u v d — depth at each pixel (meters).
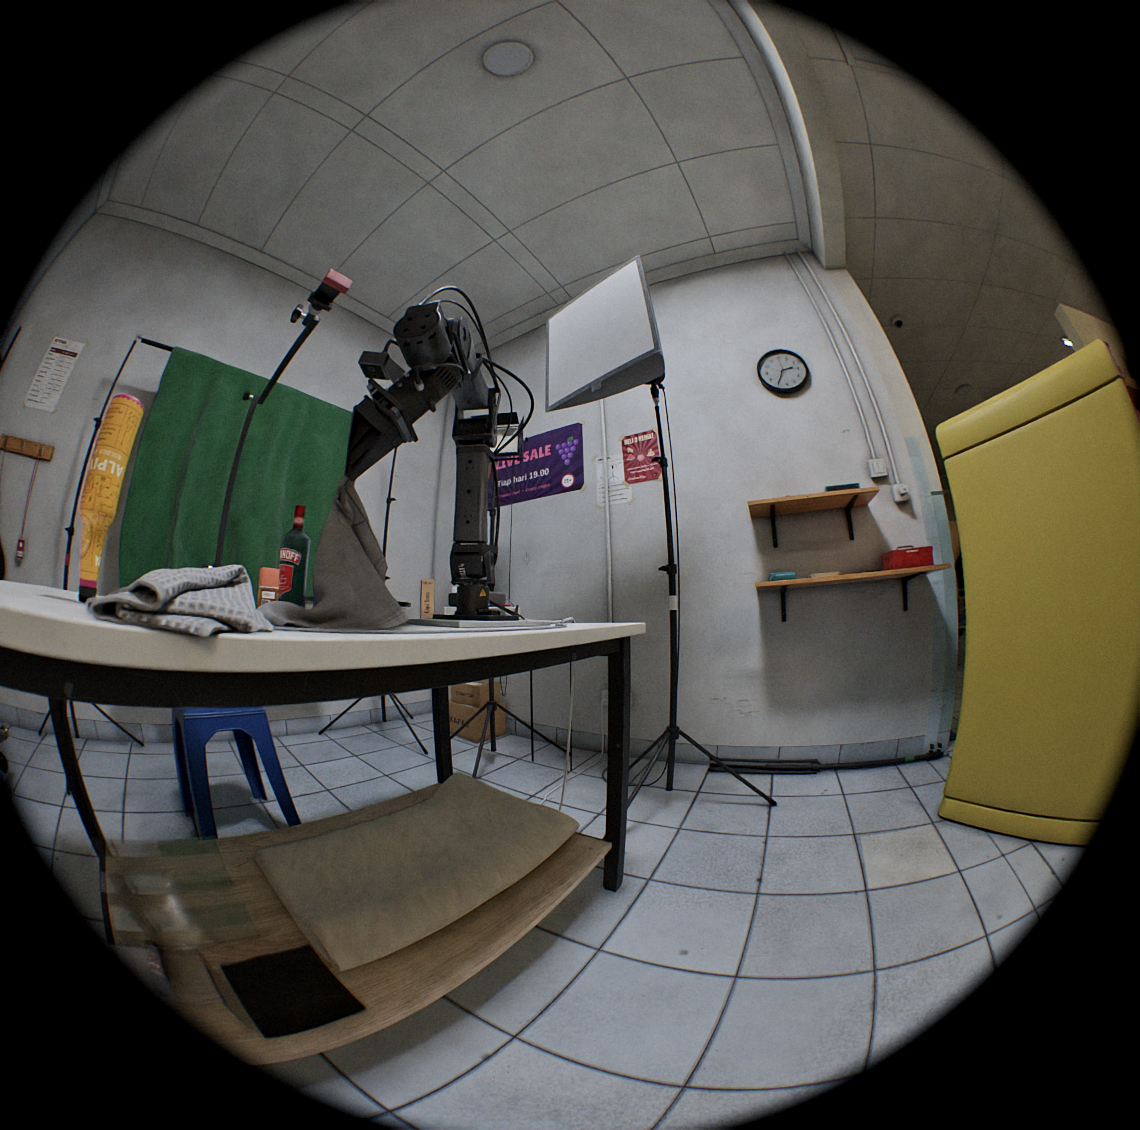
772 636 1.448
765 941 0.383
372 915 0.321
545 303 2.290
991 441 0.500
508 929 0.403
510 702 2.146
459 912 0.399
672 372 1.861
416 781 1.321
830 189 0.795
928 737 0.935
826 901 0.434
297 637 0.213
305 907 0.306
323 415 1.672
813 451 1.426
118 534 0.841
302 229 1.226
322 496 1.674
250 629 0.192
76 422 0.519
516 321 2.476
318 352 1.854
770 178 1.005
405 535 2.490
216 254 1.005
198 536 1.113
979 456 0.555
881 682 1.134
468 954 0.328
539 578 2.151
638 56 0.404
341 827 0.649
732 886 0.615
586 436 2.109
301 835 0.559
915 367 2.170
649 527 1.835
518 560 2.251
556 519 2.142
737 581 1.569
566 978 0.374
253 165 0.587
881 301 1.614
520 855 0.589
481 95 0.655
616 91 0.648
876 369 1.238
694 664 1.620
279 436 1.447
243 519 1.275
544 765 1.606
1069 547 0.250
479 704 1.971
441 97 0.624
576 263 1.904
